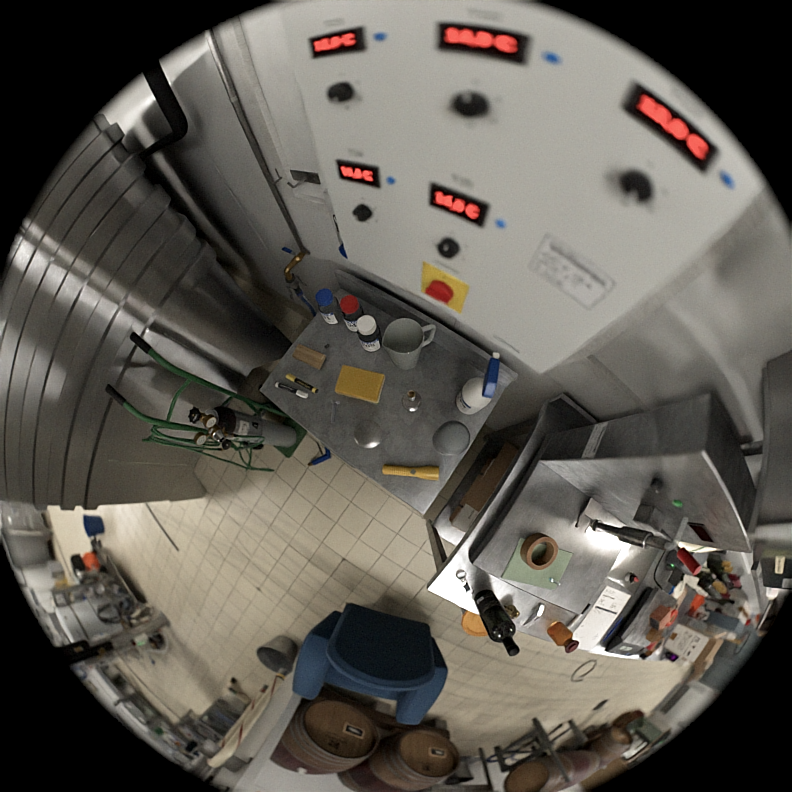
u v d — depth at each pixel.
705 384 0.302
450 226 0.304
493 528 0.705
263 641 1.377
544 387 0.822
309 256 0.992
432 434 0.816
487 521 0.742
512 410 1.176
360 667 0.757
